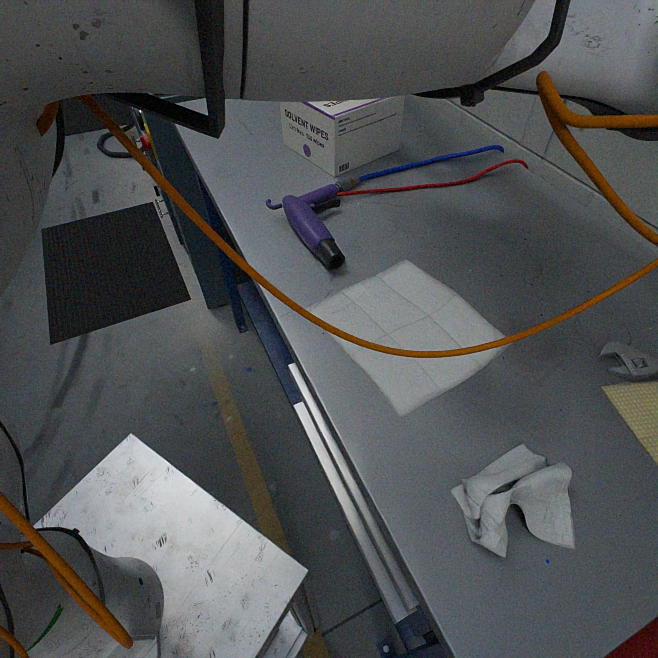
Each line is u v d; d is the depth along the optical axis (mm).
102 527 639
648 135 255
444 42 98
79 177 2636
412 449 514
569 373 587
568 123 144
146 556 613
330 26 87
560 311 664
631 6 208
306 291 693
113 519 647
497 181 916
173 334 1802
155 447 1467
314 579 1206
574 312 236
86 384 1636
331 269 720
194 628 557
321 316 656
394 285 702
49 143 165
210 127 124
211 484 1383
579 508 469
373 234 793
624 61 218
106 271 2050
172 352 1738
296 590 586
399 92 124
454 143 1031
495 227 808
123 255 2134
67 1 77
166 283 2000
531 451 510
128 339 1783
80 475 1402
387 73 105
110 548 620
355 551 1253
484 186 903
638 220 181
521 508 445
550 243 776
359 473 495
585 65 210
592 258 748
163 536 631
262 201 865
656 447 514
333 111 844
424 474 494
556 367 594
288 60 95
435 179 922
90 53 89
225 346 1759
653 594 415
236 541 626
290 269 729
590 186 895
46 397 1598
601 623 400
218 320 1854
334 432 538
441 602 411
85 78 98
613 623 400
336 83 106
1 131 107
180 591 585
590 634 394
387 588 599
